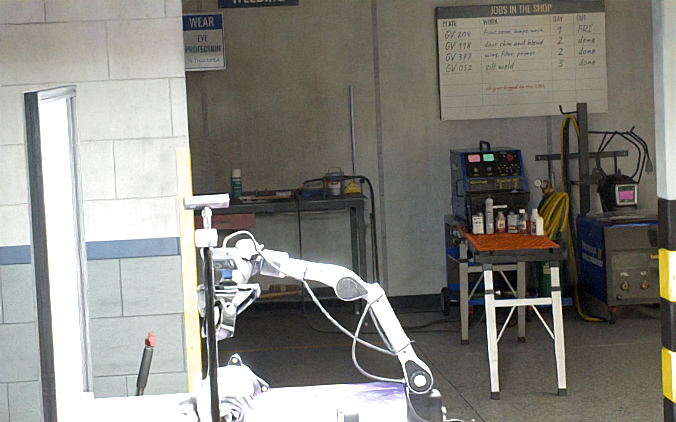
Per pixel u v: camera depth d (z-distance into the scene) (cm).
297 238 1233.2
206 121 1219.9
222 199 482.3
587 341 1069.7
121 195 646.2
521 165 1146.8
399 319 1192.0
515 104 1235.9
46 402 374.4
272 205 1158.7
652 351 1025.1
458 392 930.5
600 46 1238.4
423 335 1120.4
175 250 649.9
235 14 1216.0
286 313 1236.3
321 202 1161.8
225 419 428.1
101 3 639.7
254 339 1135.2
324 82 1225.9
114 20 640.9
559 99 1238.7
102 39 640.8
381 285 1241.9
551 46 1235.0
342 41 1224.8
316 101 1226.5
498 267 1061.9
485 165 1144.8
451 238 1205.9
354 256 1218.0
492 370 908.5
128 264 648.6
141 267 649.2
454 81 1230.3
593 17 1236.2
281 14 1219.1
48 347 373.6
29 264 645.1
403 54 1229.7
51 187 421.8
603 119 1247.6
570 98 1239.4
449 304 1189.5
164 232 648.9
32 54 638.8
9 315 645.8
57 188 438.4
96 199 645.4
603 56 1239.2
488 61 1231.5
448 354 1046.3
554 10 1233.1
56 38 639.1
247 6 1212.5
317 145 1229.1
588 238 1158.9
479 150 1162.0
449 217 1180.5
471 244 964.5
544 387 932.0
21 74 639.0
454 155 1172.7
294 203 1160.0
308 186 1230.9
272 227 1230.8
